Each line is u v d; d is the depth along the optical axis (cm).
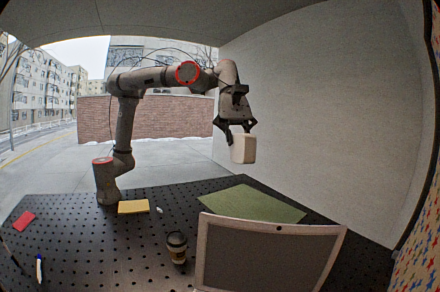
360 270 28.8
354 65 110.5
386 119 91.4
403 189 74.9
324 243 25.2
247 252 28.5
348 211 129.2
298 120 187.5
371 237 98.4
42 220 33.9
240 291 28.4
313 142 170.9
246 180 109.6
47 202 46.2
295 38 167.7
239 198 84.1
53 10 61.3
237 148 43.2
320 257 25.1
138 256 39.1
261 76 236.6
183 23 222.9
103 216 53.6
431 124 33.2
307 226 26.2
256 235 28.3
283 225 27.2
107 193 63.0
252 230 28.3
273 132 227.4
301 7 141.1
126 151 73.4
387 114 89.6
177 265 39.1
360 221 114.4
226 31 255.4
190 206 74.2
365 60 97.5
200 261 30.4
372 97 101.3
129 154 76.1
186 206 73.0
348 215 128.5
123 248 40.6
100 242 39.4
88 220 47.9
